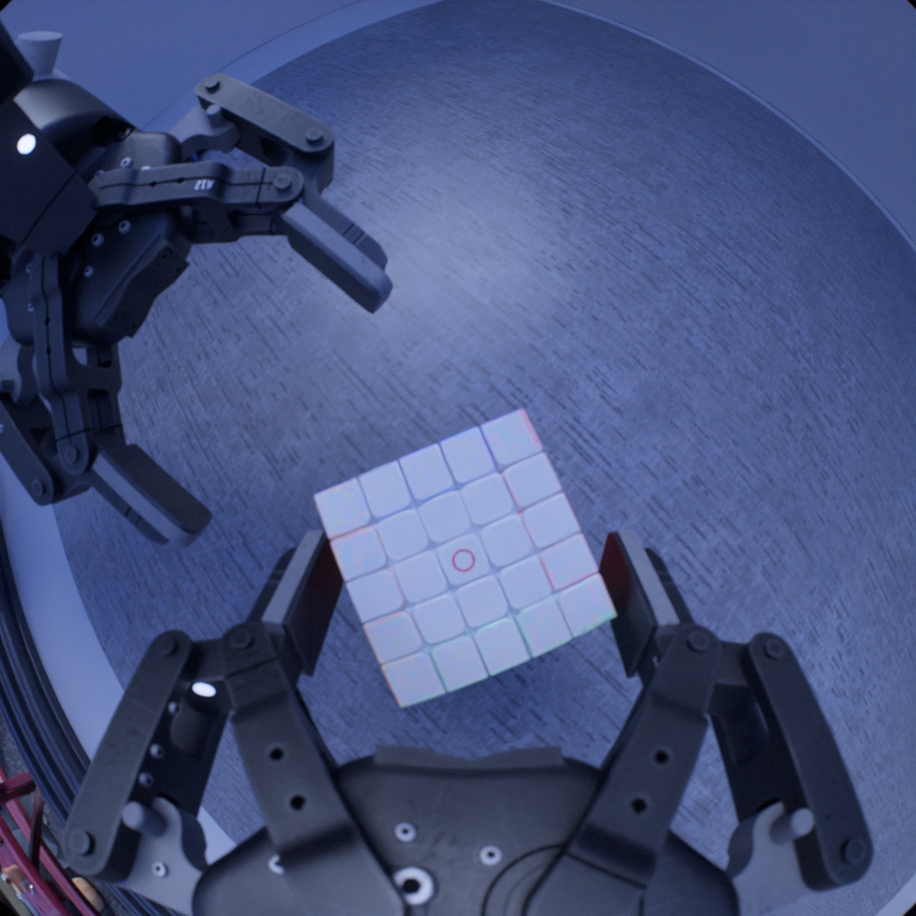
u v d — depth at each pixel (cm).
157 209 7.6
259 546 20.9
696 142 23.8
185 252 9.3
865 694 14.7
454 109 26.4
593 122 24.9
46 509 23.7
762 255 21.3
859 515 17.4
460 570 9.5
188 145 8.3
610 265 22.0
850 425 18.5
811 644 16.4
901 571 16.0
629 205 22.8
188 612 20.6
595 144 24.3
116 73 24.4
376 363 22.2
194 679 6.3
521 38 29.2
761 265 21.1
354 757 18.1
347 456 21.3
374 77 29.1
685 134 24.1
